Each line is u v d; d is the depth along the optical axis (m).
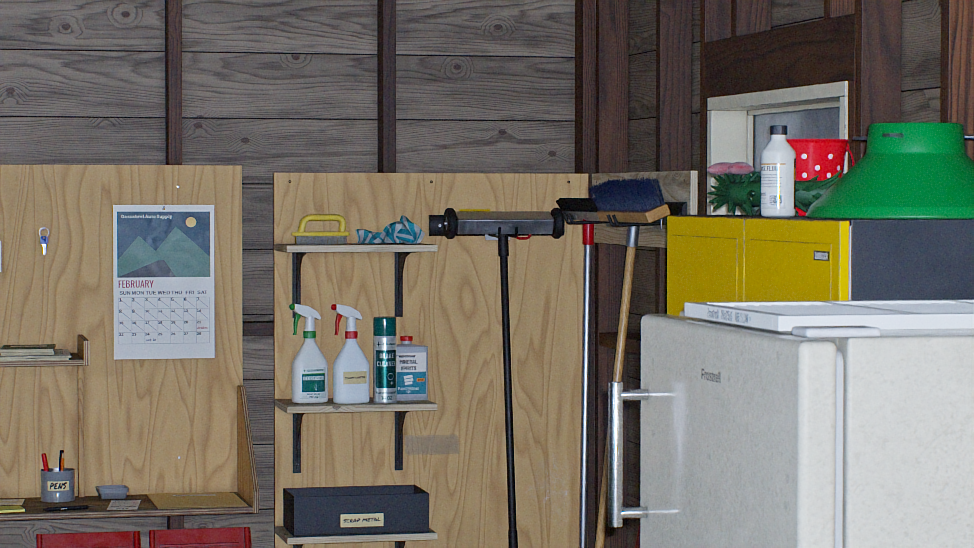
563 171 6.952
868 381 2.990
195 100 6.697
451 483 6.797
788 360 3.011
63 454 6.412
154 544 6.575
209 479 6.639
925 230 3.828
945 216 3.884
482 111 6.890
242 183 6.739
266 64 6.740
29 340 6.512
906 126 3.989
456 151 6.876
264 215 6.754
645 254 6.704
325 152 6.788
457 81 6.869
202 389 6.626
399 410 6.509
